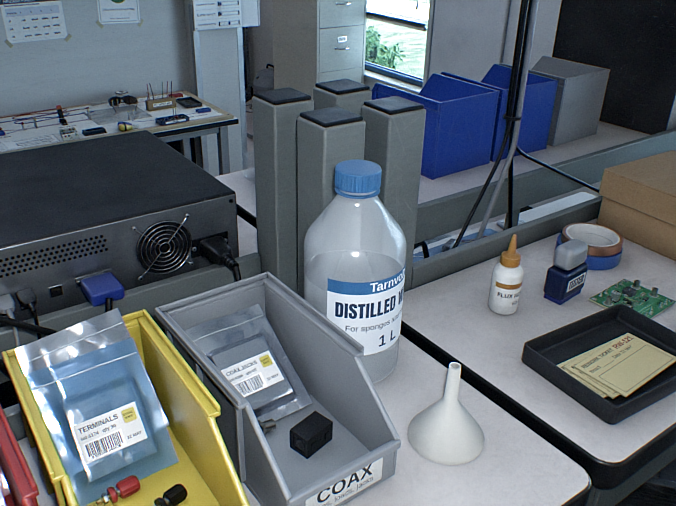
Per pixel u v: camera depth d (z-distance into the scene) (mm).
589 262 819
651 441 562
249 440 474
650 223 865
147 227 720
